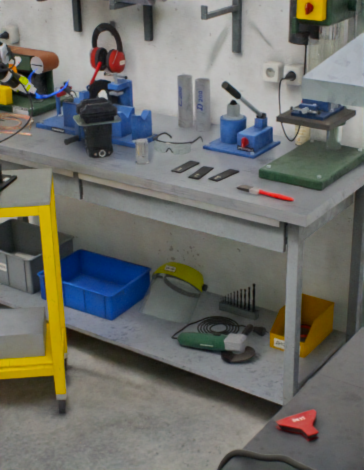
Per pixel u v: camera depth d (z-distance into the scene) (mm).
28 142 3441
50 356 3313
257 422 3285
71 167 3248
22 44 4090
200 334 3428
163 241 4018
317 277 3606
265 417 3312
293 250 2874
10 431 3264
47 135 3517
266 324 3616
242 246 3770
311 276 3621
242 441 3184
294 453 1726
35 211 3012
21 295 3884
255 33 3376
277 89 3407
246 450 1706
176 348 3461
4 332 3279
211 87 3577
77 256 4008
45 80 3873
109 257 3936
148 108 3799
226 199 2894
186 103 3536
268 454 1690
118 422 3301
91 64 3780
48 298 3148
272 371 3301
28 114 3753
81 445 3181
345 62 1269
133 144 3345
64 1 3858
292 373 3057
